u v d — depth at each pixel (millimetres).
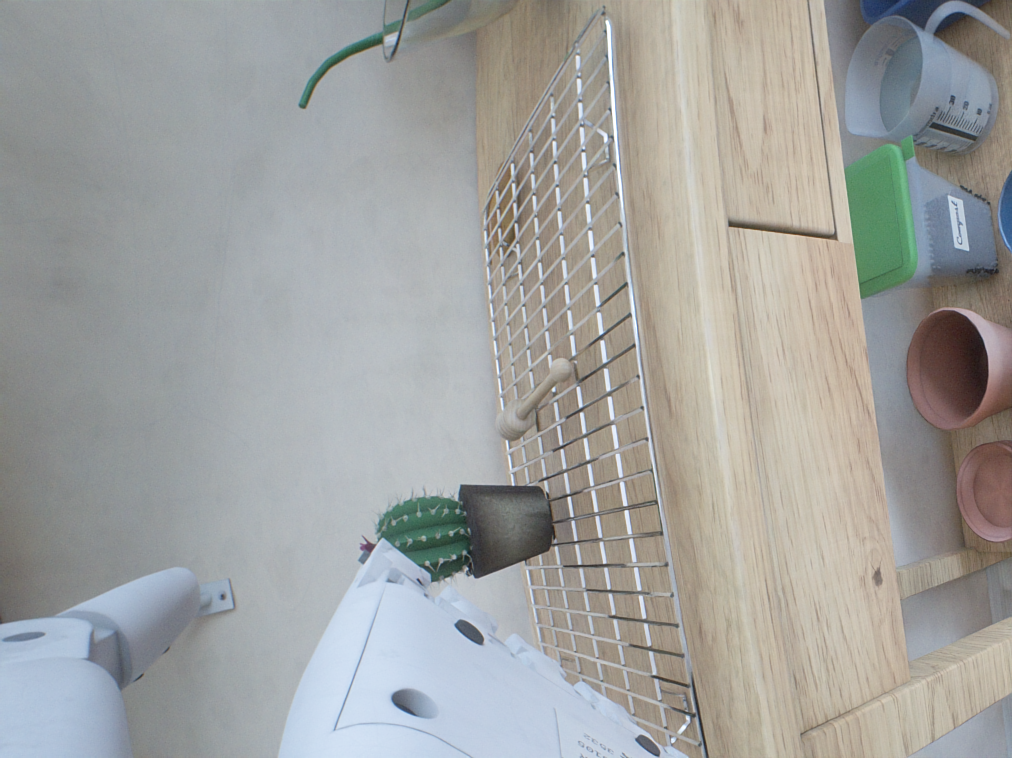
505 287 442
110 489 330
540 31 394
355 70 453
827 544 366
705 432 298
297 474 442
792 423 352
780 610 342
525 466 451
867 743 372
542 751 89
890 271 711
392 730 67
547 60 387
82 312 318
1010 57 778
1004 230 722
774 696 306
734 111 327
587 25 305
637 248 322
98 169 322
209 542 387
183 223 360
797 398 355
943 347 830
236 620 401
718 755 339
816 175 365
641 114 304
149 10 337
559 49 371
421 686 77
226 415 397
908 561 938
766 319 342
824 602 363
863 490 386
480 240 551
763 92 340
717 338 291
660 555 349
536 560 514
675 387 312
